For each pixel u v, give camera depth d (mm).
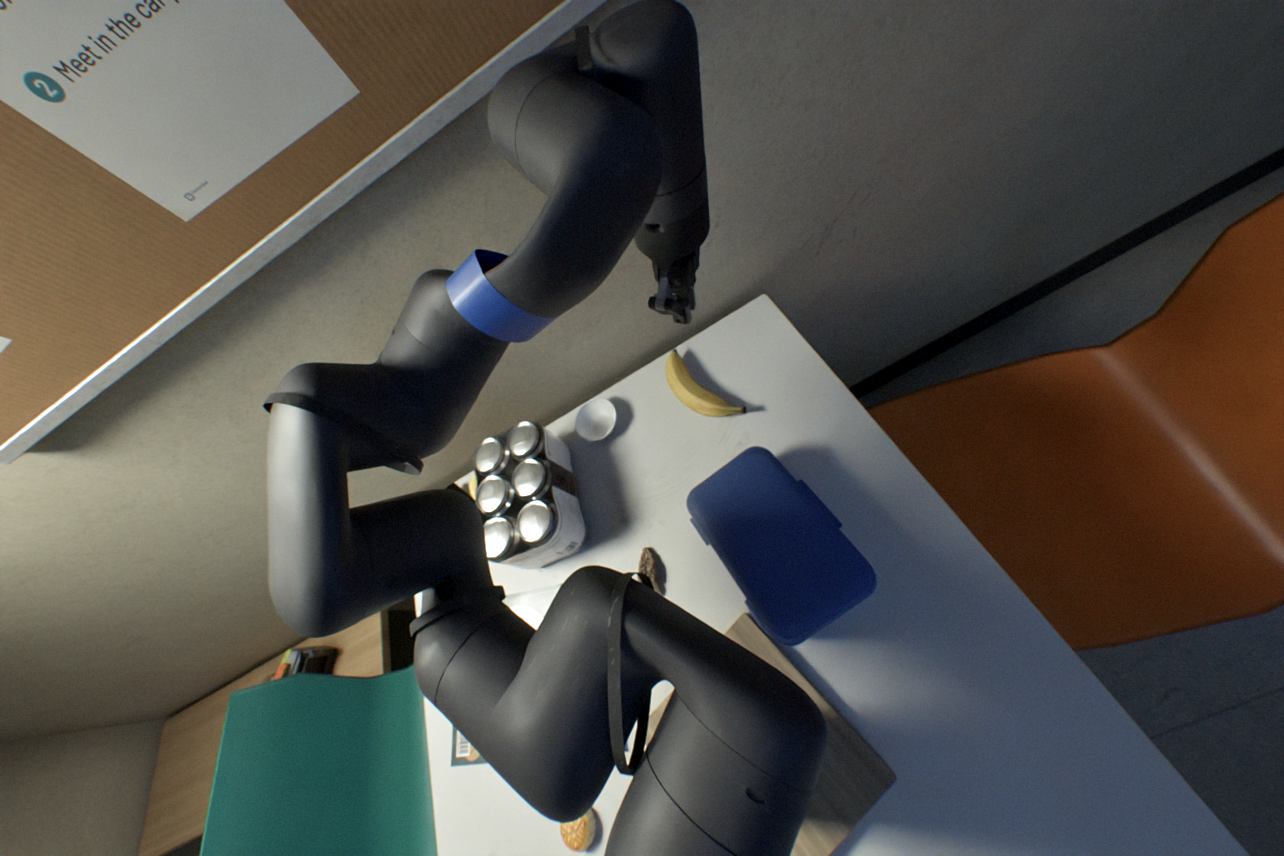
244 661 1209
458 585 374
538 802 280
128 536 690
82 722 1140
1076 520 681
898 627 497
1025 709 432
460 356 332
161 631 938
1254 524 591
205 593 888
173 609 891
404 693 983
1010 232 926
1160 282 1138
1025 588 670
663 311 463
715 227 635
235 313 487
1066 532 680
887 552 531
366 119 387
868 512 556
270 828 724
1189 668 858
